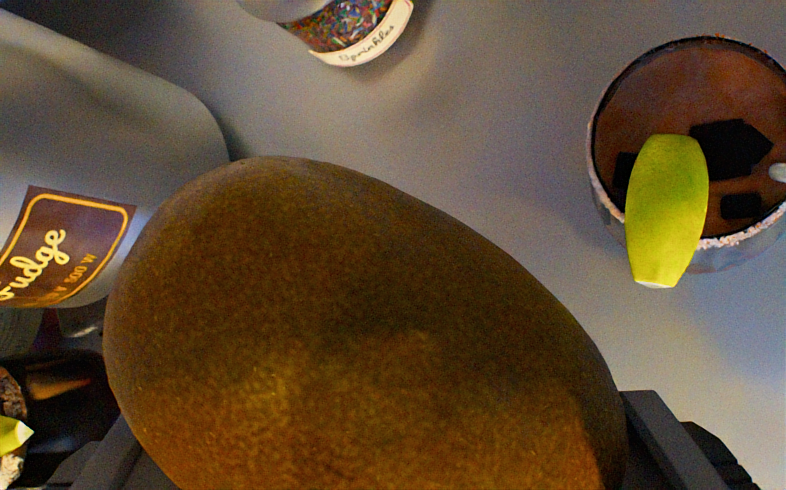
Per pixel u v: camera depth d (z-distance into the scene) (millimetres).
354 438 72
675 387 342
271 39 466
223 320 73
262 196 79
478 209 394
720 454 91
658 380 346
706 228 249
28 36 329
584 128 374
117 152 358
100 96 356
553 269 373
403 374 73
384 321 73
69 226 341
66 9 485
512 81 393
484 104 399
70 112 332
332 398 72
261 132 462
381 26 392
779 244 329
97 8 495
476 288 79
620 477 85
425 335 74
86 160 340
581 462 79
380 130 425
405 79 421
